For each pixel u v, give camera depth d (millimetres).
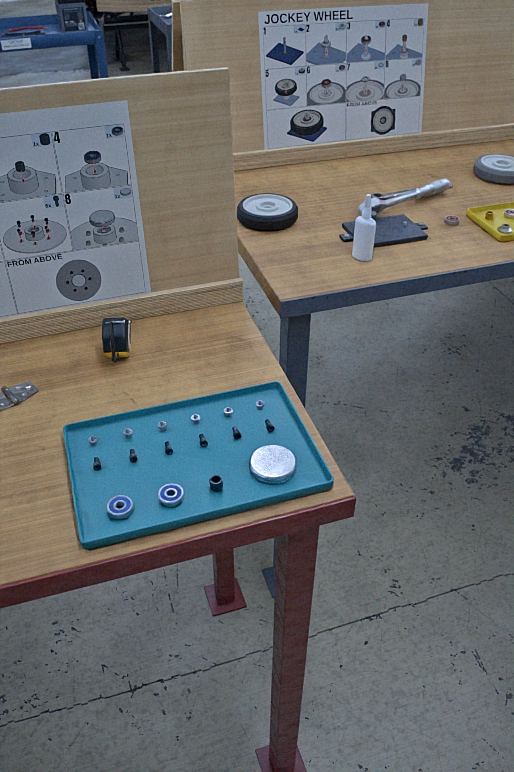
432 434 2177
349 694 1511
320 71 1529
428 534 1864
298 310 1150
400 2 1511
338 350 2531
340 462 2080
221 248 1080
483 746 1418
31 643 1605
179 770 1383
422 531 1872
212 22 1412
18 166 918
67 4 3160
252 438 866
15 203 943
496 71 1662
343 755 1407
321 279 1181
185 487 800
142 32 6816
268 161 1575
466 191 1482
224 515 766
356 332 2623
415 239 1292
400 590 1724
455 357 2499
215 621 1656
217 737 1436
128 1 4708
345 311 2739
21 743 1421
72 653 1586
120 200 988
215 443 858
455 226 1346
